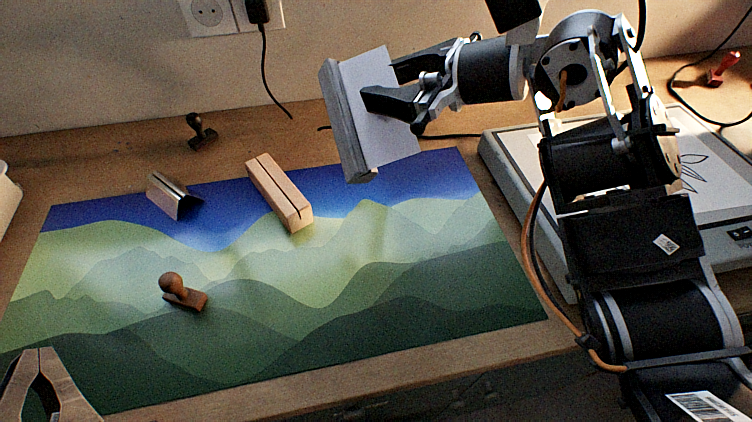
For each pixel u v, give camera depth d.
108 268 0.526
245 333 0.467
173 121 0.740
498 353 0.452
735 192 0.545
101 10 0.583
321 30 0.681
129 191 0.621
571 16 0.283
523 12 0.249
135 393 0.423
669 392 0.227
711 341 0.236
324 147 0.690
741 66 0.866
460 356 0.450
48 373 0.287
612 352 0.257
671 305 0.248
